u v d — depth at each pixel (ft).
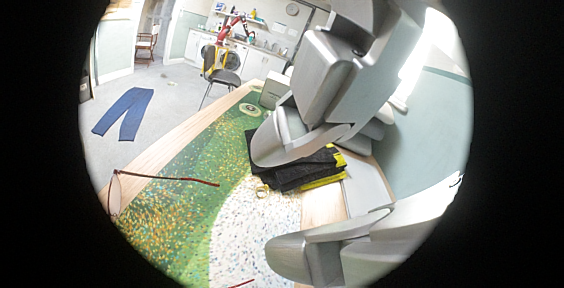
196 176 0.571
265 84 1.415
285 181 0.694
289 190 0.716
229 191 0.582
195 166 0.616
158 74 6.577
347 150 1.387
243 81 9.823
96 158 1.487
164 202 0.384
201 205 0.462
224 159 0.740
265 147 0.205
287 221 0.541
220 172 0.655
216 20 9.922
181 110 5.000
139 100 4.119
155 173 0.467
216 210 0.473
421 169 0.786
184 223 0.359
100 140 1.907
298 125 0.206
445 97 0.705
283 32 9.713
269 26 9.683
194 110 5.379
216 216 0.450
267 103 1.505
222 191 0.567
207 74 9.434
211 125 0.942
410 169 0.920
